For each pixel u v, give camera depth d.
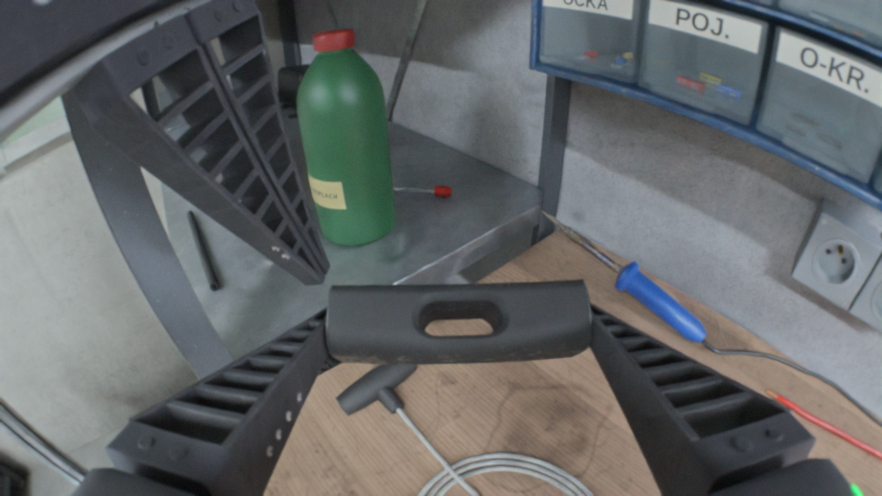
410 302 0.145
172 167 0.091
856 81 0.112
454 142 0.634
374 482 0.243
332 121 0.338
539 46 0.274
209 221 0.471
